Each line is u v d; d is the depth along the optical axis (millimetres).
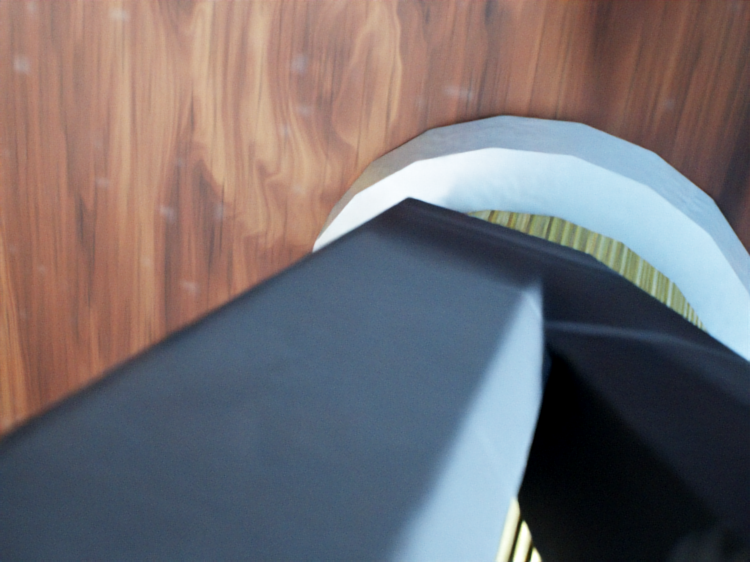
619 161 80
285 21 83
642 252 81
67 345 103
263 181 90
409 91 84
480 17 80
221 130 89
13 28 88
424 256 55
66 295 101
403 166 83
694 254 80
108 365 104
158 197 93
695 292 81
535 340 52
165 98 89
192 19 85
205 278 96
